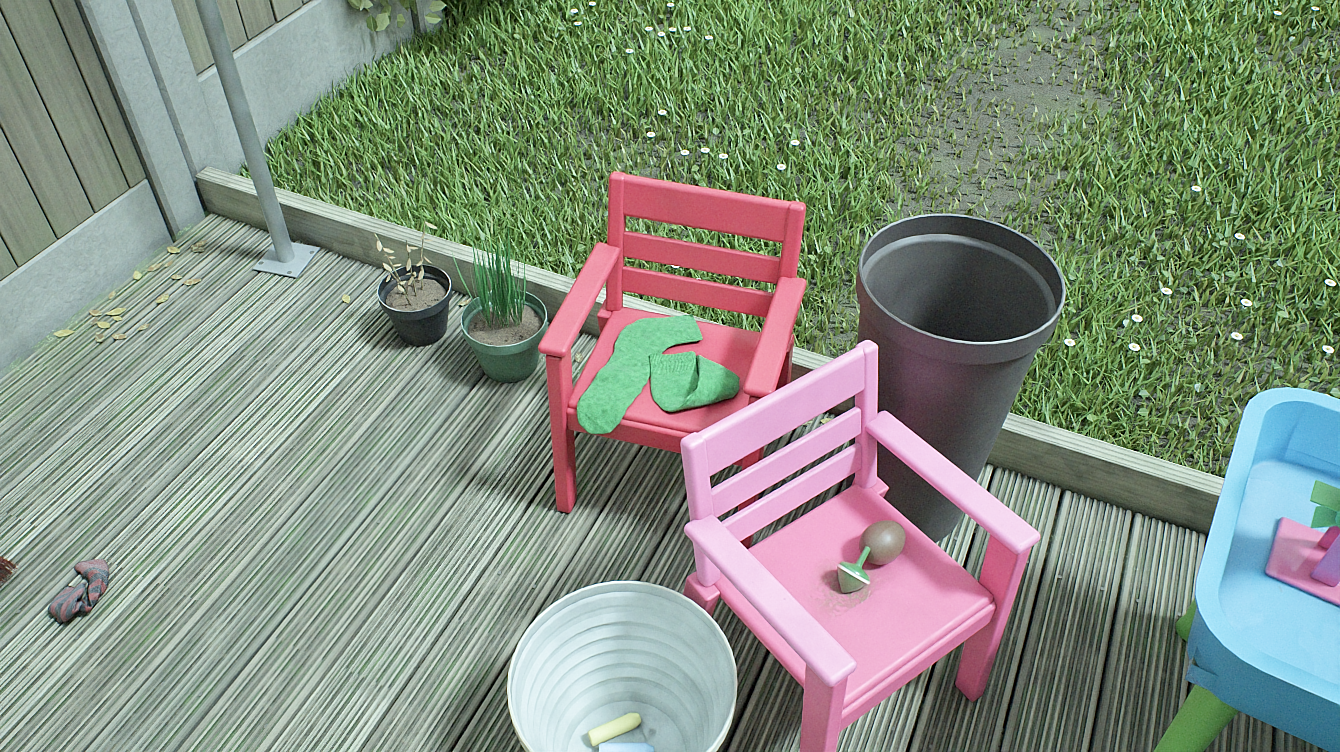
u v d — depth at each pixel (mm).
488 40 3188
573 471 1897
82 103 2208
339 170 2703
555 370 1705
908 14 3299
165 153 2415
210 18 2019
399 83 3000
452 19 3347
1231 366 2257
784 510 1569
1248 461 1407
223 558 1868
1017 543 1413
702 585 1538
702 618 1529
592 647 1613
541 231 2582
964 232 1702
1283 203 2595
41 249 2224
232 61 2094
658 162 2788
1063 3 3433
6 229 2136
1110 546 1898
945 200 2675
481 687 1696
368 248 2412
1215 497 1856
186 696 1684
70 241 2278
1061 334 2308
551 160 2761
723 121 2891
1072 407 2129
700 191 1782
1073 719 1663
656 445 1770
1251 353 2285
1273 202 2637
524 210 2560
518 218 2536
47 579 1837
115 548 1883
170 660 1728
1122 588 1835
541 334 2105
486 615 1793
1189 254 2477
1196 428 2112
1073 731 1652
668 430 1743
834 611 1495
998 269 1699
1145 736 1646
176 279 2400
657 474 2006
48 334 2297
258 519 1928
